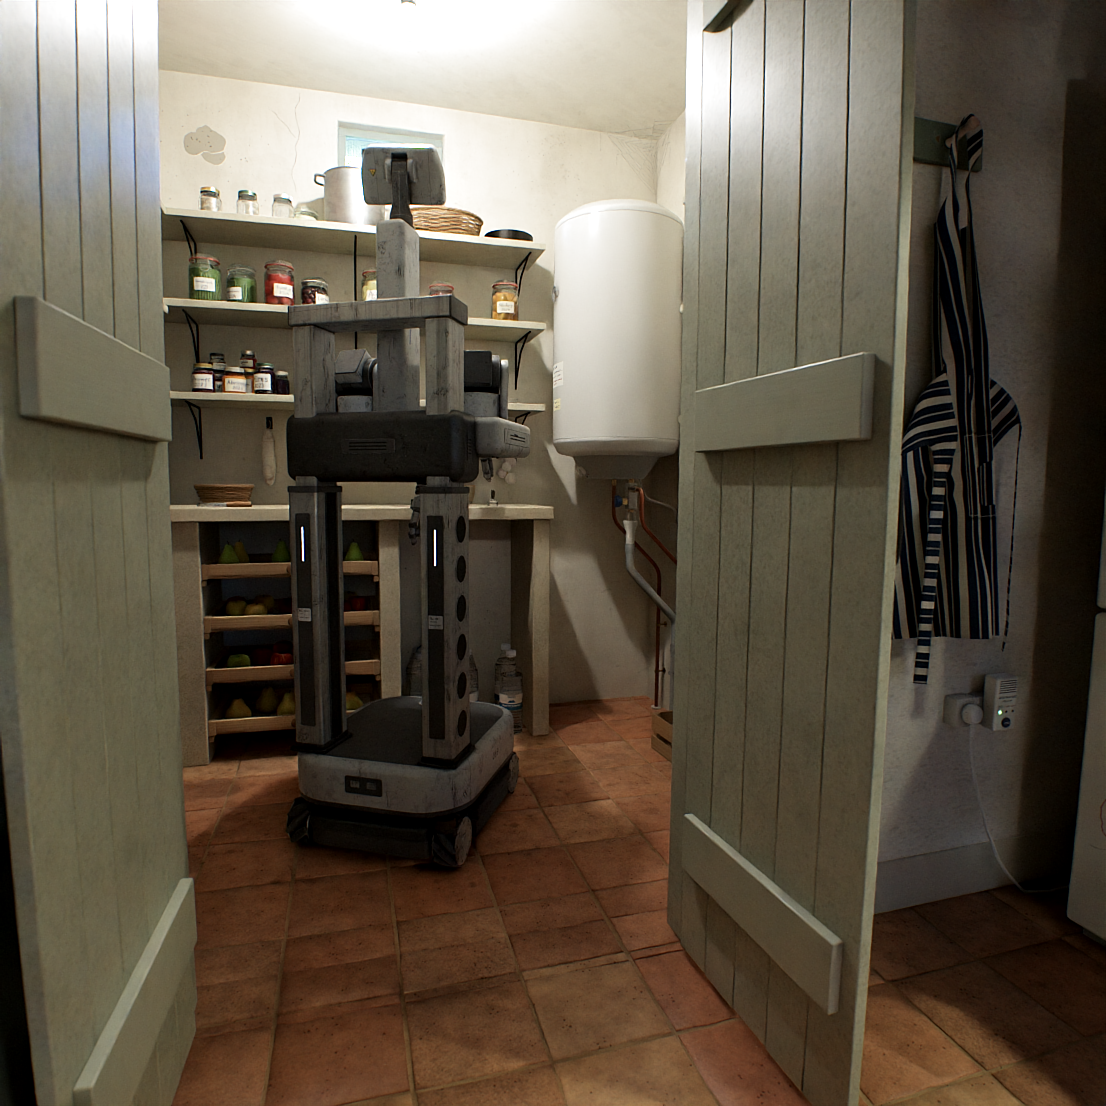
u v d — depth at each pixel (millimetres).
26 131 645
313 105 2556
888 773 1514
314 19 2151
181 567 2237
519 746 2526
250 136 2508
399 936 1446
